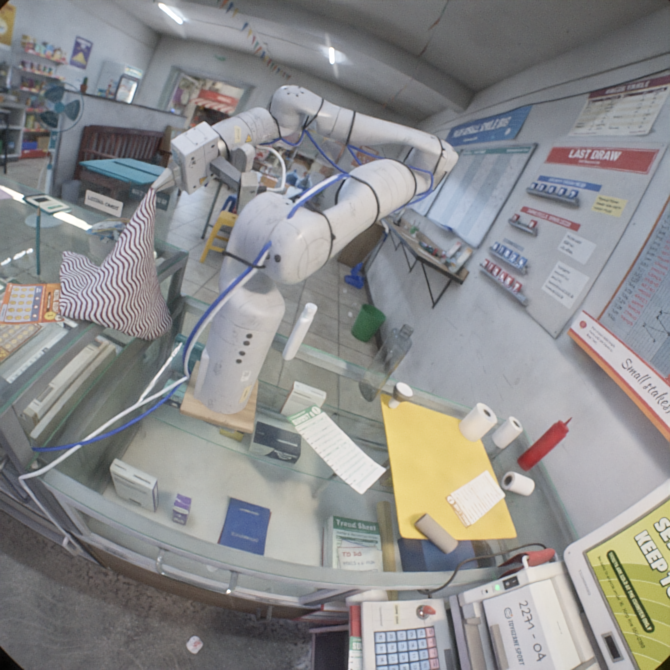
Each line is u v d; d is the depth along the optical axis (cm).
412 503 46.6
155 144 327.4
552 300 101.7
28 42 157.7
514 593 28.5
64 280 32.5
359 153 558.4
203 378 41.7
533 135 140.6
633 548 23.5
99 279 33.1
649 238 61.1
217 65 441.7
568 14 84.0
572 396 79.1
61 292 31.1
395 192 41.9
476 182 197.8
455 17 144.3
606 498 51.9
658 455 43.2
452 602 35.3
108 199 35.8
